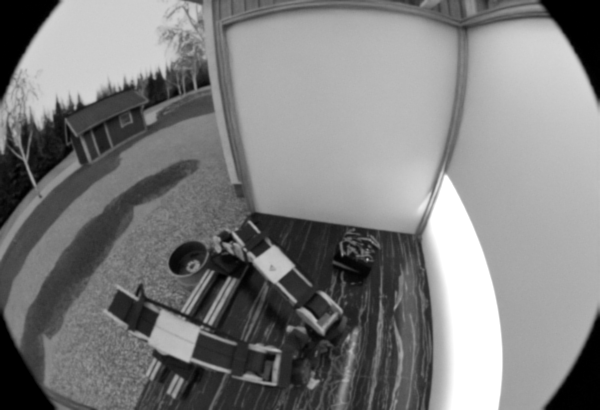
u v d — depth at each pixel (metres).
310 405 0.390
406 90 0.569
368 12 0.421
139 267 1.724
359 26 0.468
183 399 0.358
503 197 0.312
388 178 0.811
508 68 0.193
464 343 0.324
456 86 0.474
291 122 0.780
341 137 0.764
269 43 0.583
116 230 2.243
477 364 0.227
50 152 20.926
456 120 0.542
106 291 1.382
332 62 0.586
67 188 4.424
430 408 0.286
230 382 0.447
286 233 1.015
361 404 0.374
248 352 0.270
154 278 1.629
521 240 0.228
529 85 0.142
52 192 4.377
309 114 0.739
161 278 1.638
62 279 1.246
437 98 0.541
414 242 0.901
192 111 12.696
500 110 0.286
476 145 0.439
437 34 0.383
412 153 0.709
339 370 0.484
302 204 1.035
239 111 0.802
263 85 0.704
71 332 0.767
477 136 0.428
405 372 0.434
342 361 0.509
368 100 0.640
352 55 0.549
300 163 0.891
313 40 0.546
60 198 3.717
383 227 0.980
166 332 0.224
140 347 1.011
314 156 0.851
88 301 1.197
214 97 1.883
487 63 0.275
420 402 0.325
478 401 0.138
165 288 1.548
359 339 0.567
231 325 0.626
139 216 2.510
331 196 0.955
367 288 0.732
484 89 0.336
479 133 0.414
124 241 2.054
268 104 0.753
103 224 2.362
